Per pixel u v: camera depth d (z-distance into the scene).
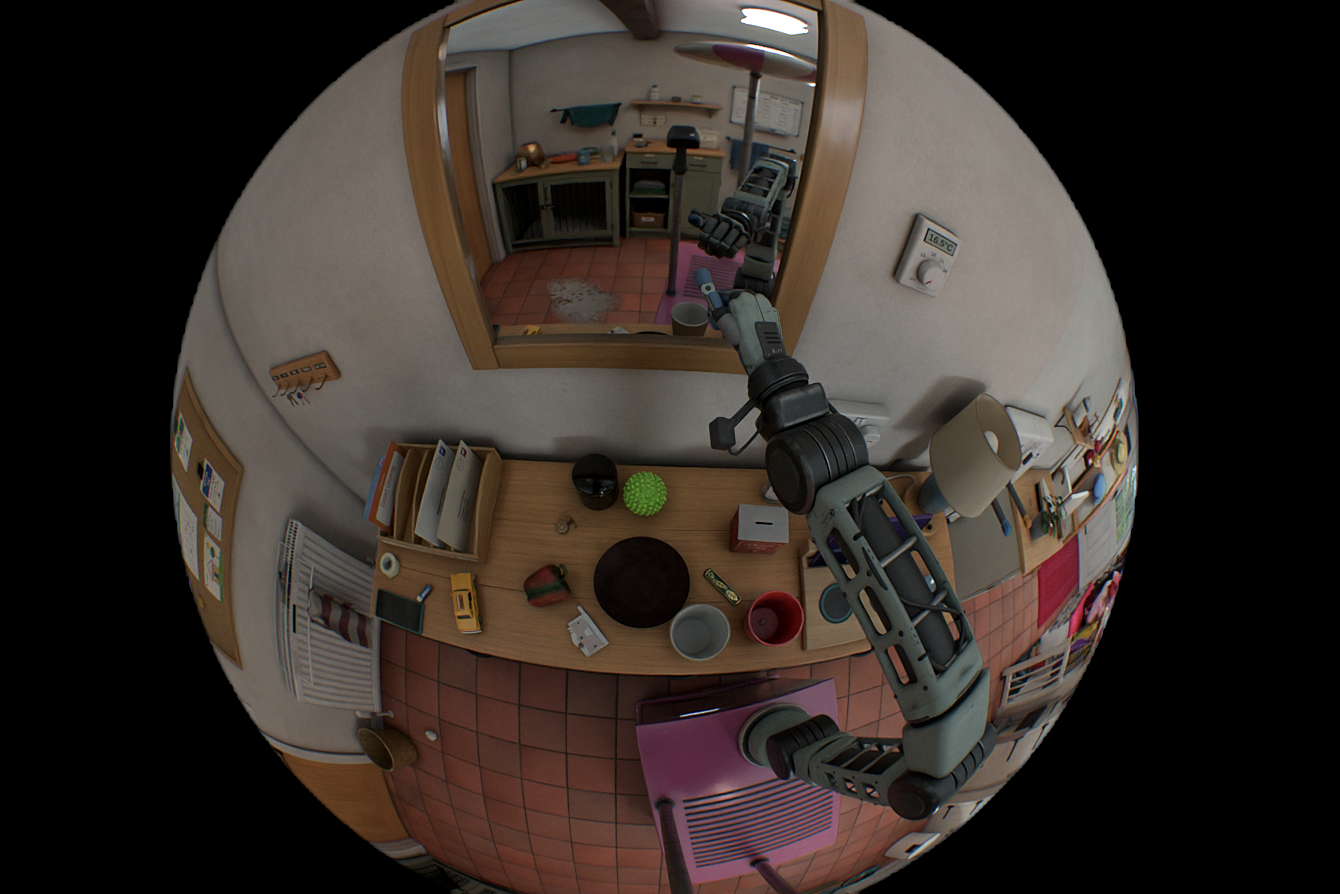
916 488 0.816
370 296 0.446
